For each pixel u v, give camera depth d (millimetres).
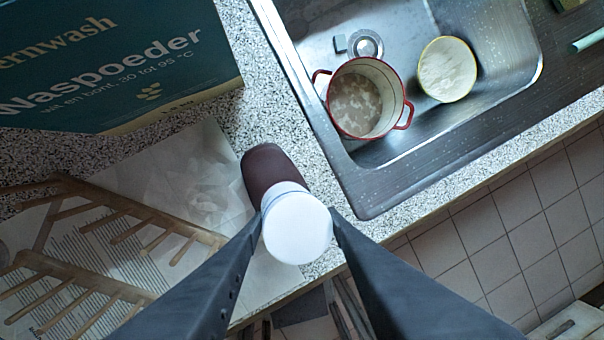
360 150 540
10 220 321
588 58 426
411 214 401
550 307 1585
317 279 389
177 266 356
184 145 344
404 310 54
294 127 364
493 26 452
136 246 346
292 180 198
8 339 333
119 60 166
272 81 354
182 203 350
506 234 1490
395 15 543
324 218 134
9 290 267
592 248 1593
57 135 321
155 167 341
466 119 401
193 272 79
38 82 151
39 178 323
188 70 226
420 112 570
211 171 352
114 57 160
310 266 385
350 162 377
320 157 373
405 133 494
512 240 1499
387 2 538
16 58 125
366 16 534
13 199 320
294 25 512
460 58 527
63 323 341
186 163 346
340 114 538
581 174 1532
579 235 1569
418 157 392
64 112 202
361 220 388
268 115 357
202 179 351
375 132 516
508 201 1472
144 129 336
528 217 1502
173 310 60
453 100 511
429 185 398
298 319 1082
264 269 374
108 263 343
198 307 60
